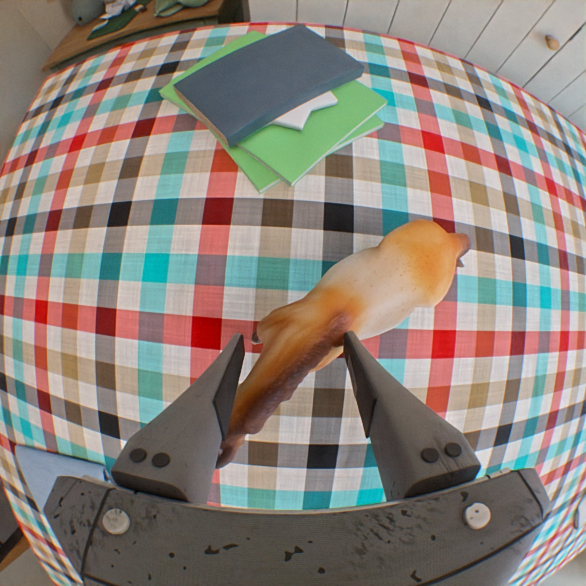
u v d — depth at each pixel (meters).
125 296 0.258
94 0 0.363
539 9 0.132
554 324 0.261
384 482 0.062
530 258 0.266
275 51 0.222
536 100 0.290
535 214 0.271
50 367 0.251
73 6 0.330
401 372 0.256
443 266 0.138
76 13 0.366
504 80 0.290
